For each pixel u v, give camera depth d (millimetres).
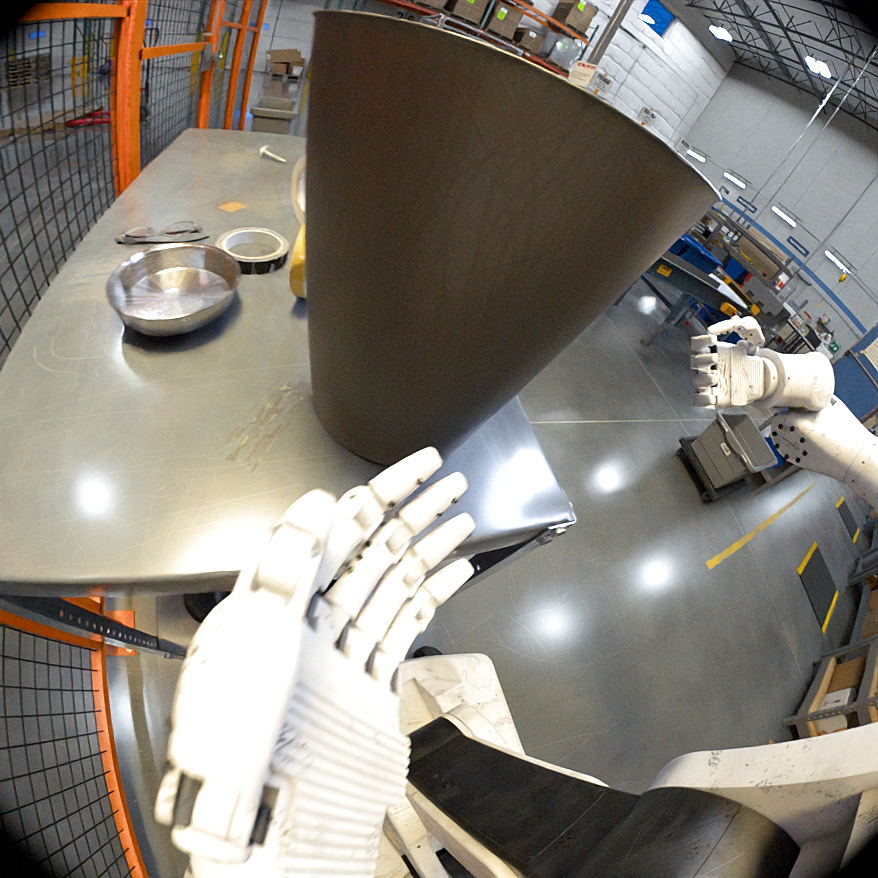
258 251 452
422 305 191
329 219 177
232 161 621
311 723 81
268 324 379
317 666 97
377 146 135
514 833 204
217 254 366
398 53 102
